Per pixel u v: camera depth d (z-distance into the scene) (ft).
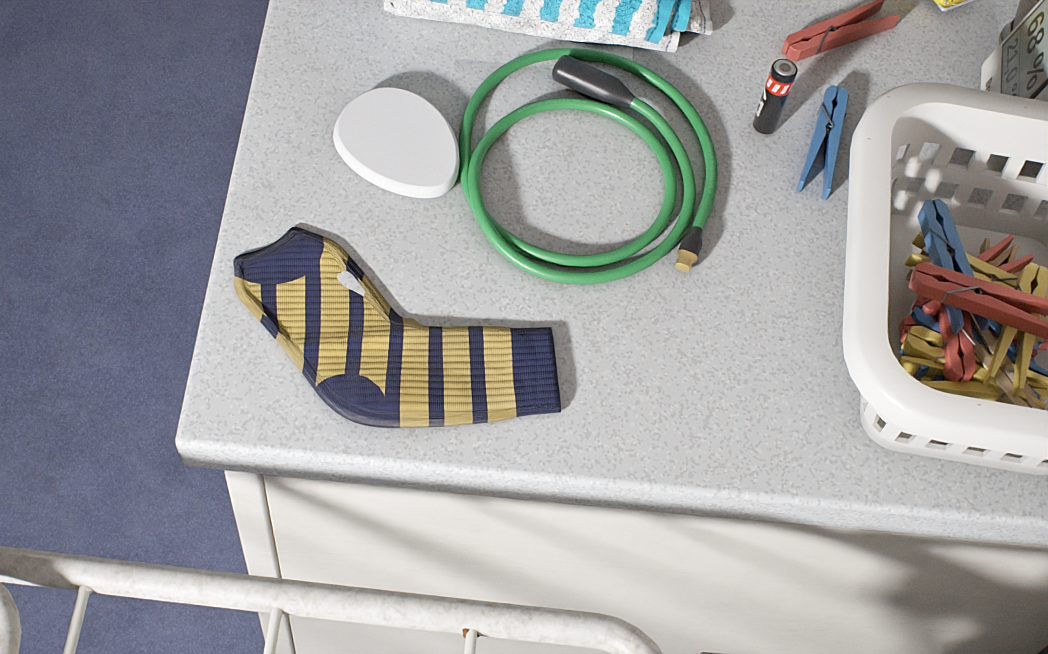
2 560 2.004
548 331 2.350
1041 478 2.296
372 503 2.366
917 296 2.341
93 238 5.790
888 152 2.260
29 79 6.184
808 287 2.452
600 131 2.592
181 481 5.278
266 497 2.425
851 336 2.089
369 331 2.326
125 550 5.124
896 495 2.261
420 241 2.440
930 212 2.370
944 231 2.355
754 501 2.250
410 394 2.247
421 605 2.019
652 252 2.439
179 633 4.983
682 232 2.470
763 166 2.579
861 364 2.063
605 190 2.524
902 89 2.330
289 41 2.646
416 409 2.235
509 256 2.411
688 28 2.698
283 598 2.010
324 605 2.012
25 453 5.286
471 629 2.017
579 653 2.964
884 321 2.095
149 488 5.253
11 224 5.795
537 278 2.419
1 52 6.249
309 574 2.673
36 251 5.738
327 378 2.269
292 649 3.104
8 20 6.346
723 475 2.257
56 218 5.826
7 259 5.709
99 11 6.411
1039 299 2.258
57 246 5.758
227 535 5.183
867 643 2.798
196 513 5.218
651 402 2.314
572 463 2.248
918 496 2.263
